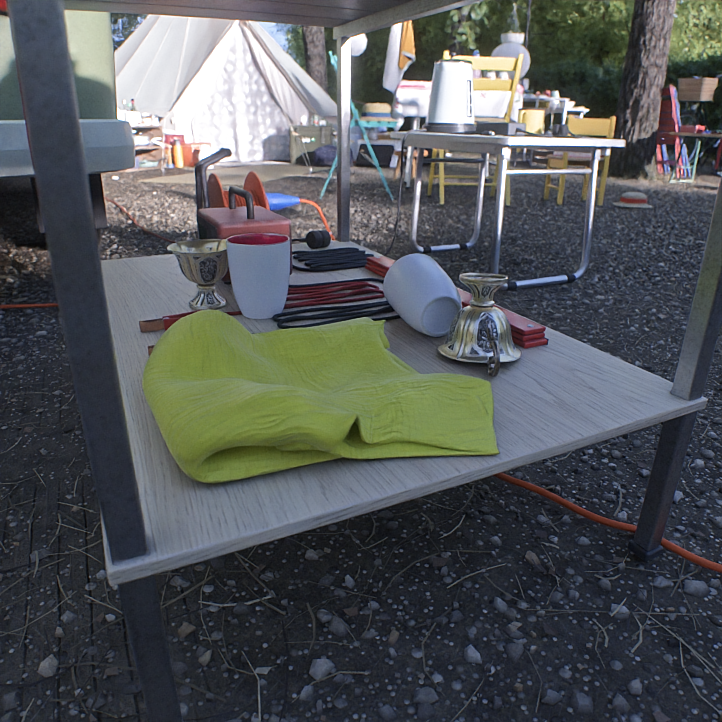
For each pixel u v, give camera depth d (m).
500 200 1.525
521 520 0.697
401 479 0.420
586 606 0.572
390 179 4.914
